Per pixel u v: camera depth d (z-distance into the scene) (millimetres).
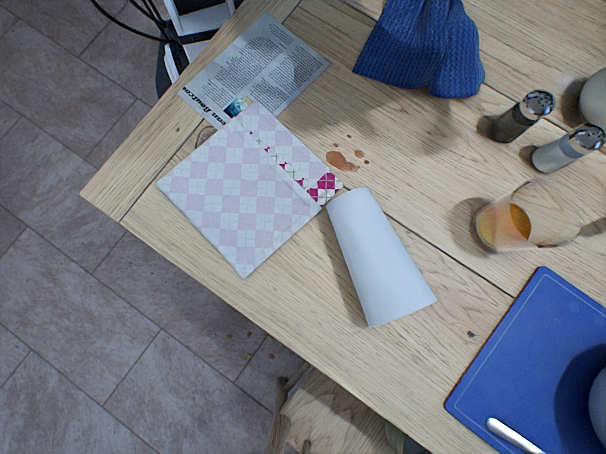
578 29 517
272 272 461
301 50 518
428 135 491
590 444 412
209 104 505
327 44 520
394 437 634
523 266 457
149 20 1404
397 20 520
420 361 438
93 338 1187
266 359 1165
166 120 502
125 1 1422
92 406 1148
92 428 1136
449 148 487
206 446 1121
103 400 1151
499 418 419
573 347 432
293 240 468
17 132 1327
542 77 504
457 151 486
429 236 466
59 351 1181
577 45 512
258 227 467
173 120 502
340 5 531
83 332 1191
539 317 439
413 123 495
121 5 1419
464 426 424
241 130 491
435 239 465
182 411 1140
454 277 456
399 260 393
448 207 472
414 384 433
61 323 1197
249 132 492
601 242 460
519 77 505
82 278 1224
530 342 434
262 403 1141
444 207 472
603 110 444
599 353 430
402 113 498
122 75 1362
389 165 484
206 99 506
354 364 439
